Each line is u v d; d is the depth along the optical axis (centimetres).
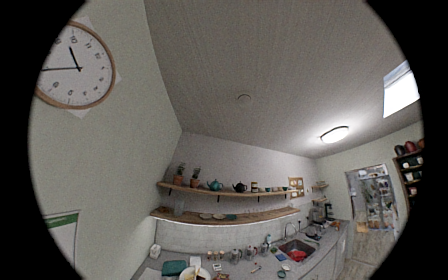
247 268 43.3
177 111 81.0
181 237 63.0
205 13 17.9
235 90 55.8
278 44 26.2
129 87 26.3
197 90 57.8
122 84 22.2
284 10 13.1
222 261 52.2
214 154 118.3
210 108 74.8
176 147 107.1
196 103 70.1
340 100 38.8
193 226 72.4
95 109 14.4
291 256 54.0
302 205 116.9
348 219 66.1
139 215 40.4
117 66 16.6
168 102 66.0
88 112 12.1
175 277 26.1
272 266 41.7
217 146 124.8
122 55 16.2
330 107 47.7
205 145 120.3
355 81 22.7
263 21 19.1
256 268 41.5
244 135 113.8
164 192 80.4
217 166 112.2
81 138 10.9
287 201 114.8
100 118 17.0
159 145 67.3
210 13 18.0
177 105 73.0
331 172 136.4
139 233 35.9
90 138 14.2
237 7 15.6
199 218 68.1
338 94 35.9
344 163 111.3
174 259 43.4
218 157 118.0
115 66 15.9
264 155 141.4
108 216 17.9
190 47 31.4
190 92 59.6
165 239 56.7
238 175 114.5
